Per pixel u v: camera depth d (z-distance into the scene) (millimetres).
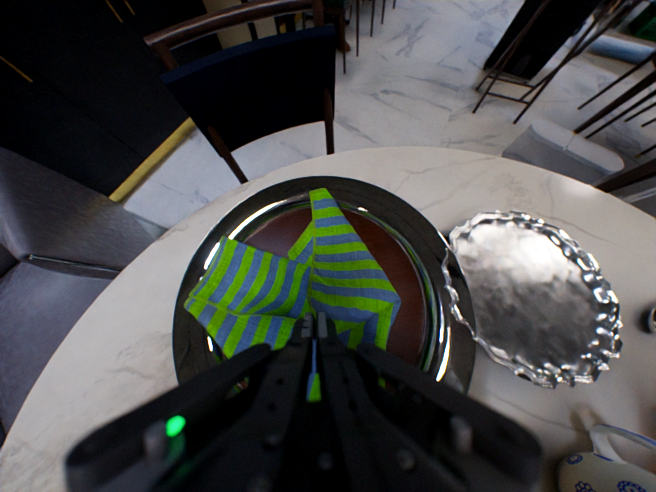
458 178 267
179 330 187
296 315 174
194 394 54
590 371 155
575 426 161
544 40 1239
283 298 196
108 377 196
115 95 958
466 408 51
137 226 747
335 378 56
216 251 214
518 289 188
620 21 1397
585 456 138
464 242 208
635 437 117
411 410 58
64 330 478
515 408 169
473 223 210
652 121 1195
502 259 200
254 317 201
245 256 221
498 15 1932
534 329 174
